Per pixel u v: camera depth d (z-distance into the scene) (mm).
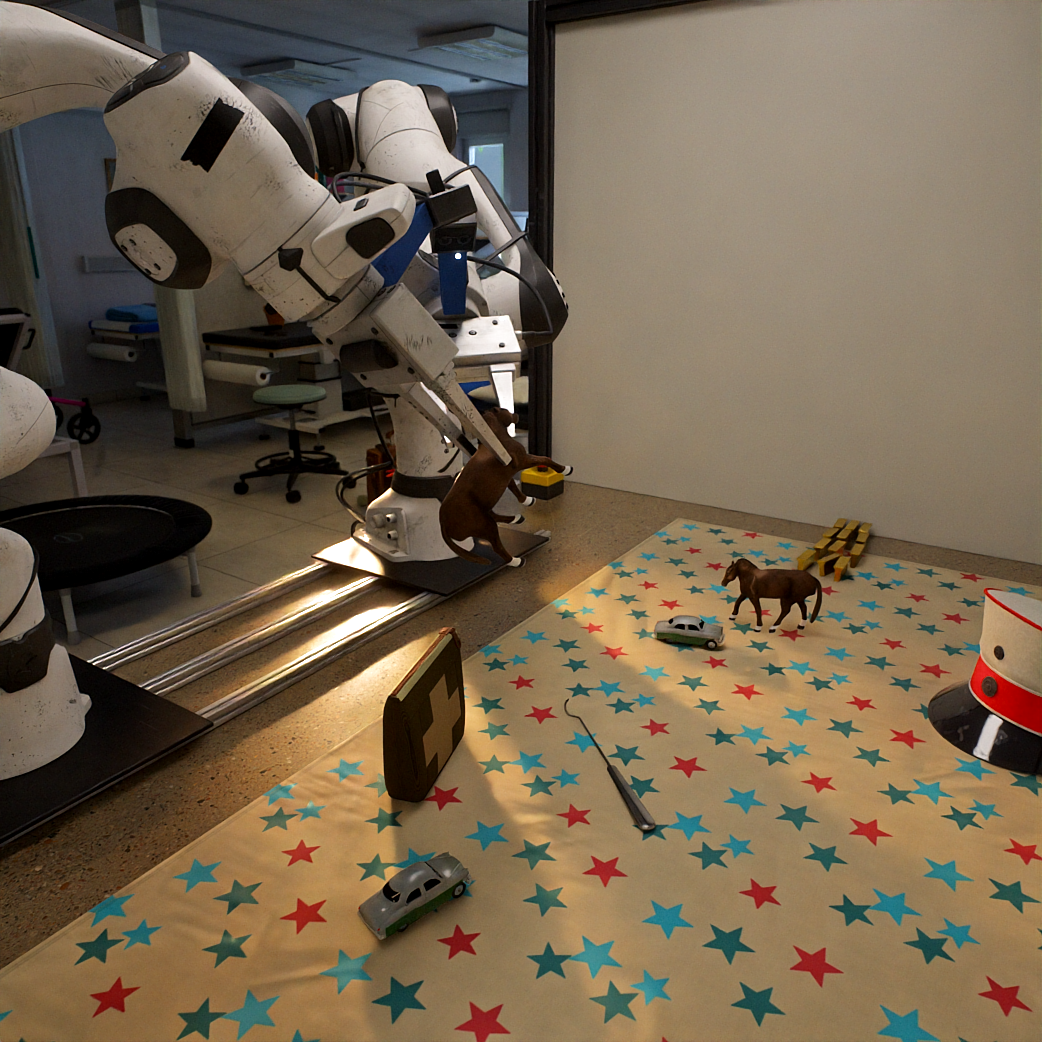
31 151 5705
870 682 1062
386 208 574
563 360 1847
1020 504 1423
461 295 850
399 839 791
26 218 5392
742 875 745
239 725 977
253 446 5294
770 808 831
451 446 767
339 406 5519
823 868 753
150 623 2901
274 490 4389
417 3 4693
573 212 1739
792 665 1104
